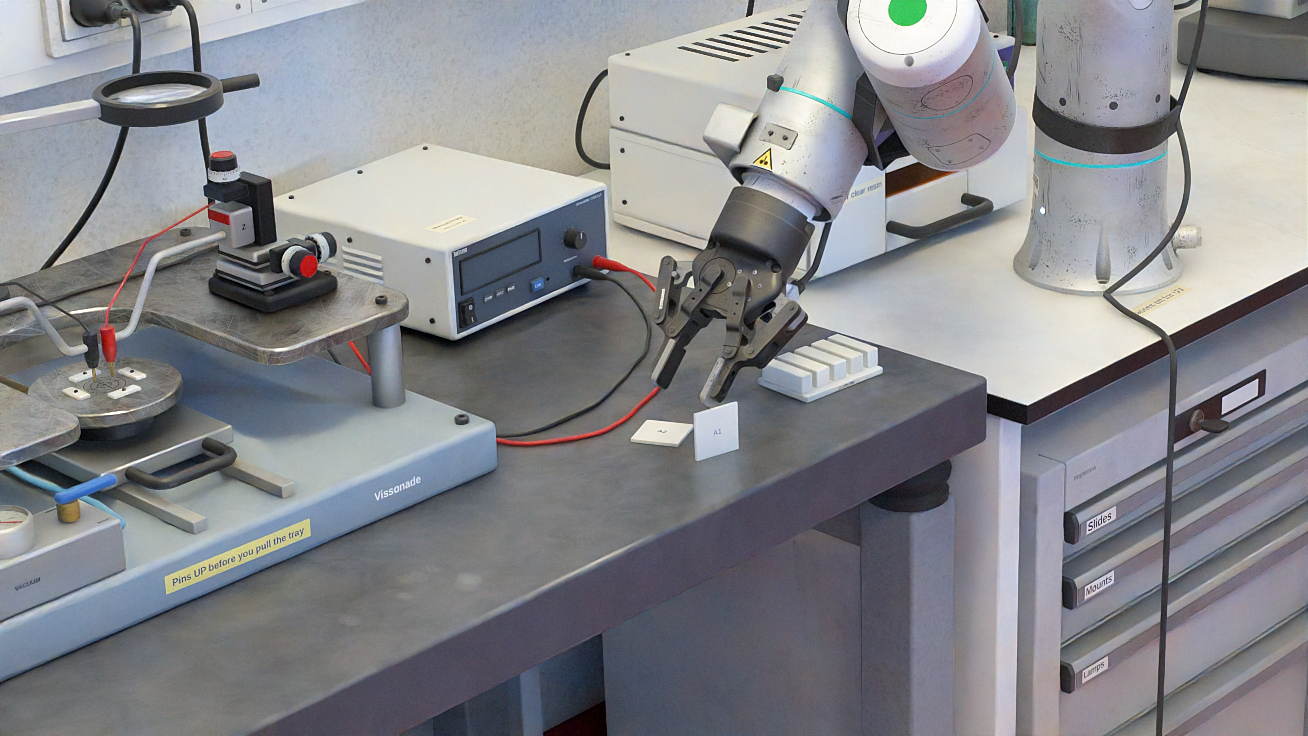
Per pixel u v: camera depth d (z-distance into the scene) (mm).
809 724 2684
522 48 2792
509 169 2505
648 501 2045
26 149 2386
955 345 2398
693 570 2032
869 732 2390
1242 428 2598
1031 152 2910
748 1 2816
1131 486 2479
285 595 1919
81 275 2186
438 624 1869
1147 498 2497
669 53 2653
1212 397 2551
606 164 2869
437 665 1856
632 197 2683
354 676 1805
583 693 3112
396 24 2661
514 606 1898
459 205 2412
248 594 1923
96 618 1855
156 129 2482
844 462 2135
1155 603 2588
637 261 2633
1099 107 2449
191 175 2524
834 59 2166
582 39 2852
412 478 2041
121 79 2181
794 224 2160
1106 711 2600
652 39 2930
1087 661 2495
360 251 2381
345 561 1967
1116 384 2560
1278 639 2786
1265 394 2625
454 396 2252
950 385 2235
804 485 2105
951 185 2625
